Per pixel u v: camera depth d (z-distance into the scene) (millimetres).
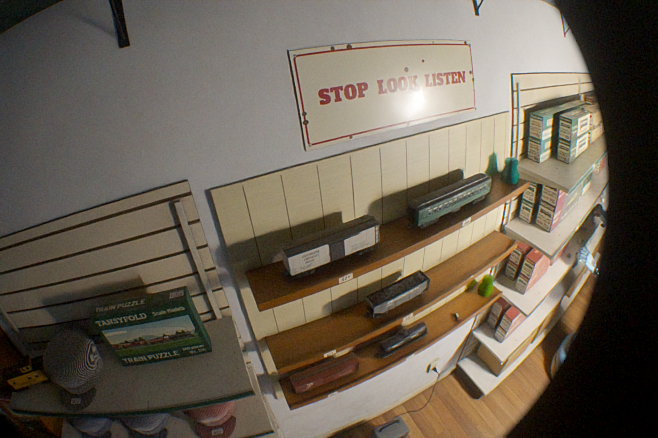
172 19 623
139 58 636
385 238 878
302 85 748
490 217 1129
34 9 481
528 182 909
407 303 978
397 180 908
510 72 916
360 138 841
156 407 611
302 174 821
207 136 740
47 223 687
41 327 780
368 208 914
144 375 715
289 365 856
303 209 858
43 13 520
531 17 860
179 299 703
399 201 938
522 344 1303
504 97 946
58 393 625
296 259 764
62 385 600
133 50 625
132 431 767
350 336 918
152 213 755
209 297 867
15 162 623
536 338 1427
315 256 776
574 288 1510
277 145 790
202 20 641
